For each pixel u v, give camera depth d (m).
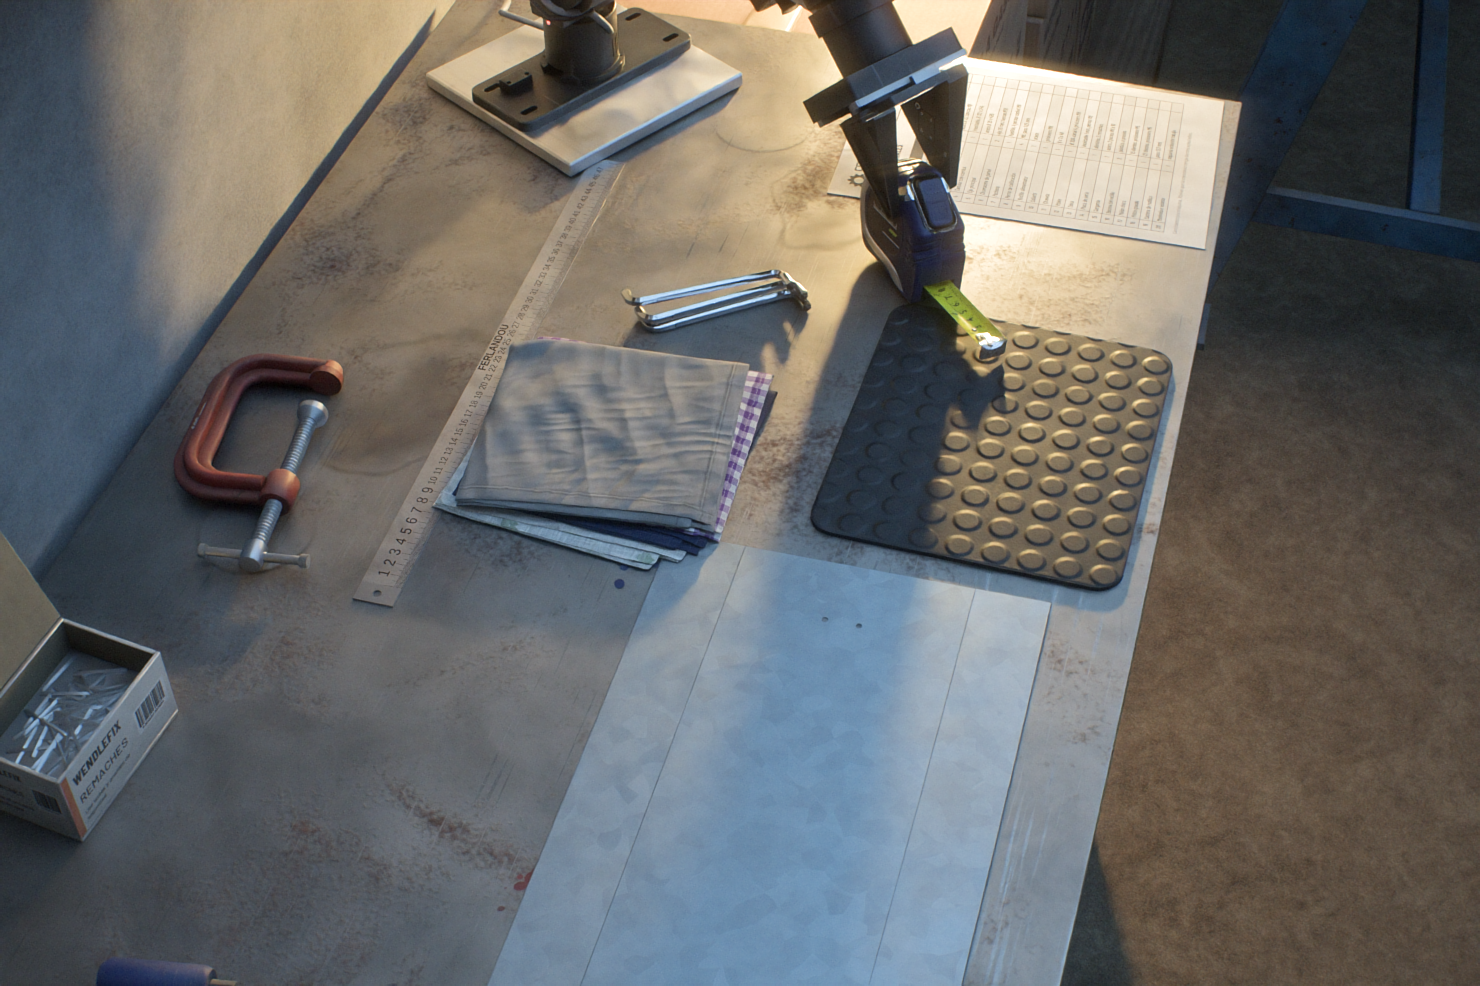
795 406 1.486
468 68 1.776
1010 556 1.374
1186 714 2.383
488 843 1.221
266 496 1.402
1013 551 1.378
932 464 1.437
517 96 1.726
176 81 1.461
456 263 1.608
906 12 2.041
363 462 1.452
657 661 1.318
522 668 1.317
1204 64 3.336
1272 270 2.955
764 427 1.471
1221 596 2.511
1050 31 2.652
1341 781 2.308
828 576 1.368
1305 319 2.878
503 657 1.324
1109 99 1.754
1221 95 3.272
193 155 1.509
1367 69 3.327
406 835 1.226
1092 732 1.273
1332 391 2.771
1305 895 2.200
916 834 1.220
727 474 1.425
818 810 1.234
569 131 1.706
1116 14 3.268
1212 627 2.476
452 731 1.282
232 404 1.475
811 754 1.264
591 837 1.222
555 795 1.246
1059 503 1.408
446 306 1.571
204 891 1.198
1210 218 1.636
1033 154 1.698
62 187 1.343
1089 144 1.707
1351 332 2.857
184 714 1.293
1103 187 1.665
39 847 1.220
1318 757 2.333
